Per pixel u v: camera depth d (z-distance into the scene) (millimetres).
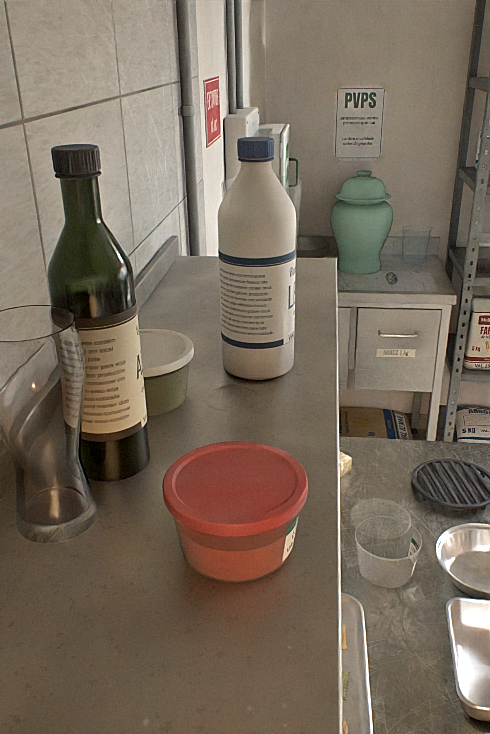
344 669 1049
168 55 1102
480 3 2555
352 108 2784
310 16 2660
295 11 2658
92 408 530
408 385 2715
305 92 2781
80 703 376
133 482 564
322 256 2844
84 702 376
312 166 2905
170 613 434
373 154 2852
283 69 2754
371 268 2744
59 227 679
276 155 2091
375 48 2681
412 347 2642
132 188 926
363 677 1022
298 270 1081
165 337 699
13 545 496
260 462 487
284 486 460
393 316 2596
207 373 749
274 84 2782
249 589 451
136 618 430
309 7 2647
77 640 415
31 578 465
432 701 997
